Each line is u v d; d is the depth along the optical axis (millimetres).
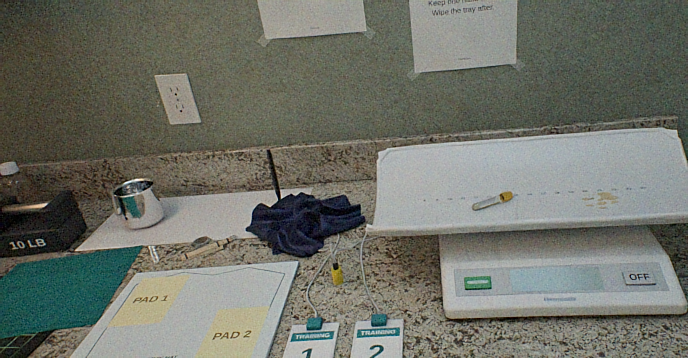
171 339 860
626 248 862
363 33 1156
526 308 813
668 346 766
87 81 1232
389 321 845
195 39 1178
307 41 1169
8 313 975
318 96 1223
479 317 825
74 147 1306
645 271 823
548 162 1061
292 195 1247
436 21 1137
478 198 1007
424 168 1083
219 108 1247
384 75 1195
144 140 1291
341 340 826
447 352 784
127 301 957
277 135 1271
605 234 899
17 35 1194
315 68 1194
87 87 1238
